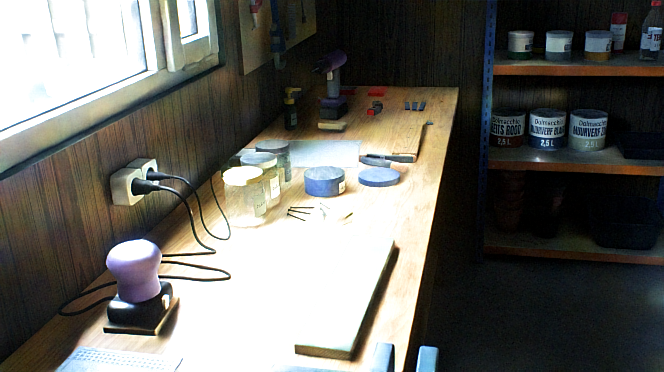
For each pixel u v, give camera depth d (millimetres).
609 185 3252
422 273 1248
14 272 1050
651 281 2908
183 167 1633
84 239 1234
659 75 2642
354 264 1249
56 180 1143
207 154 1773
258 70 2143
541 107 3189
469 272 3041
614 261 2964
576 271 3015
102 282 1255
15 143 1067
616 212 3230
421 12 3153
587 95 3121
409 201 1579
